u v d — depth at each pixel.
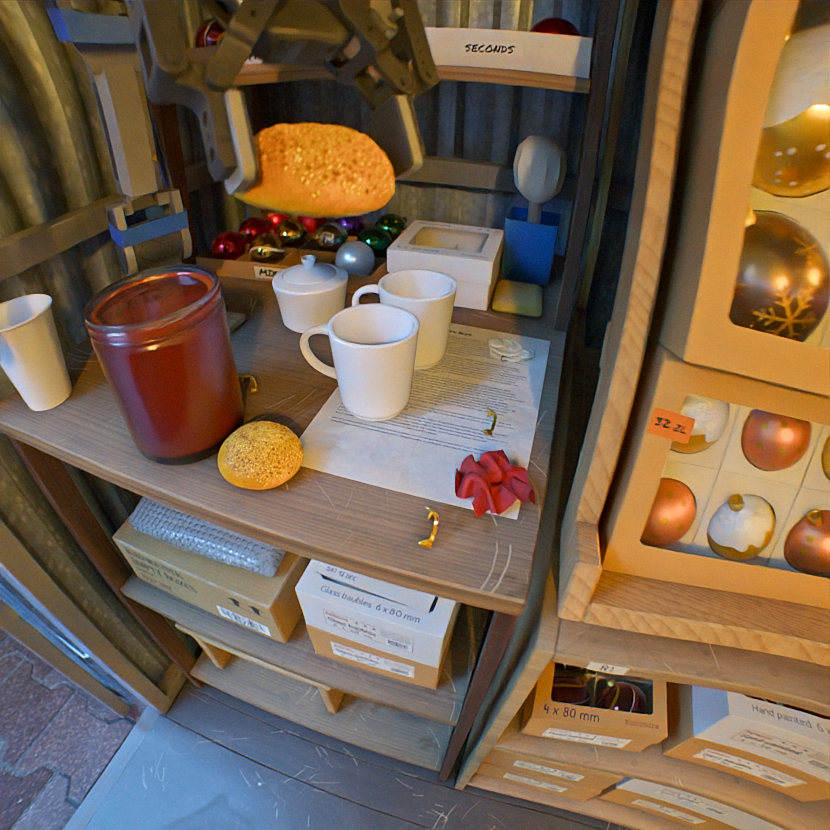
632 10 0.562
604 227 0.867
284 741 0.928
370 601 0.548
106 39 0.359
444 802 0.837
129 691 0.891
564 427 0.644
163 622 0.849
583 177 0.509
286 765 0.884
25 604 1.124
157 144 0.497
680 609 0.296
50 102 0.527
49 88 0.520
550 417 0.492
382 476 0.422
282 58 0.183
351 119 0.882
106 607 0.811
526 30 0.705
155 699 0.906
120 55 0.386
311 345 0.590
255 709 0.983
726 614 0.291
